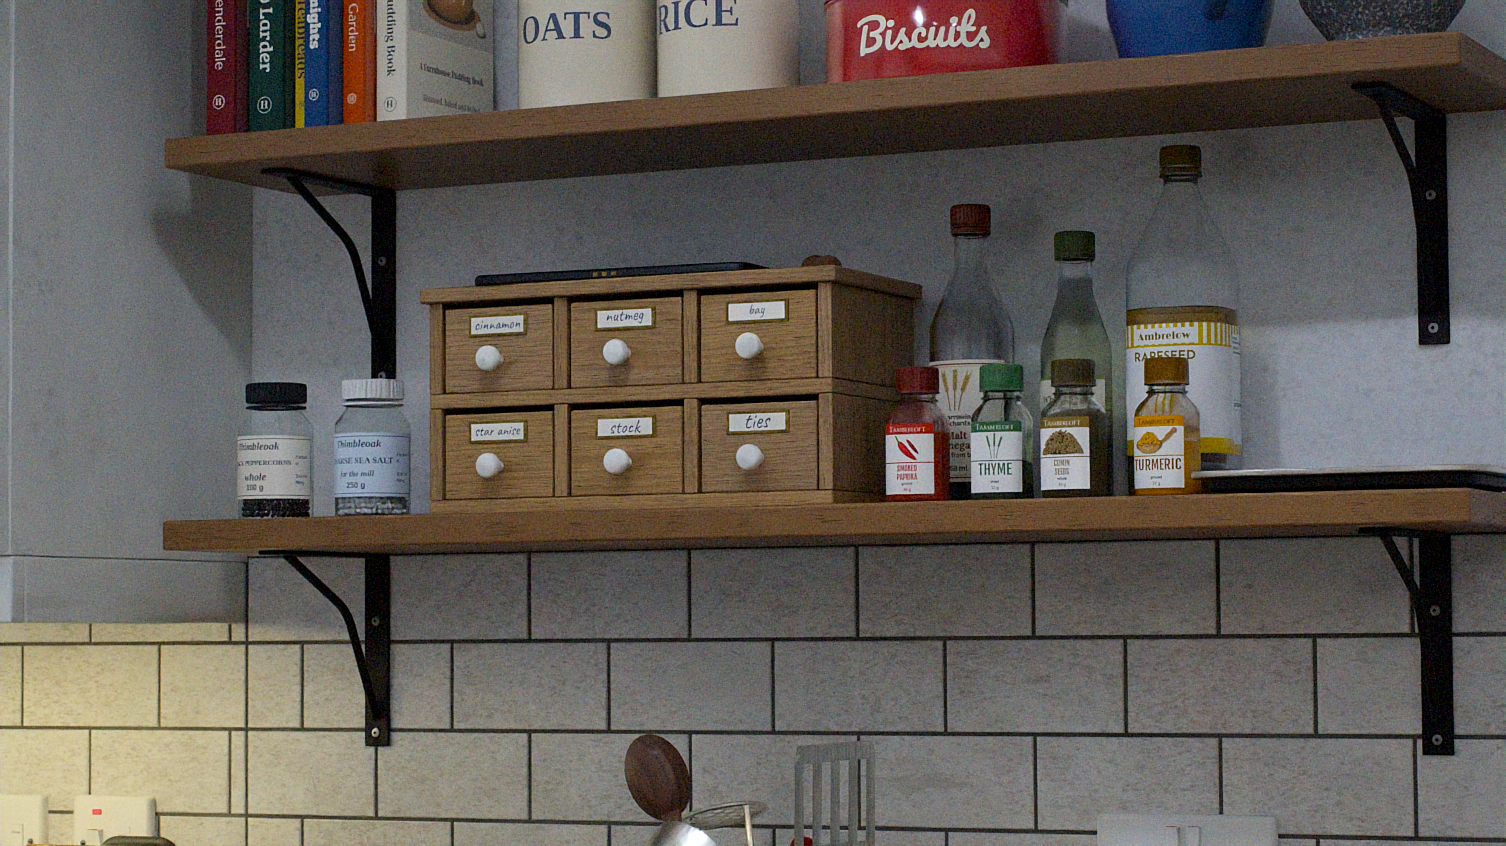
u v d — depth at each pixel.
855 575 2.806
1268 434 2.668
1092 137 2.730
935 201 2.801
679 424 2.684
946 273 2.794
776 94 2.624
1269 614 2.650
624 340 2.709
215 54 2.875
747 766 2.838
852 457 2.656
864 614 2.799
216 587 3.022
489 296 2.756
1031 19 2.612
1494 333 2.595
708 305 2.678
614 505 2.704
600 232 2.936
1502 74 2.502
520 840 2.928
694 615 2.867
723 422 2.667
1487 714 2.572
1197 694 2.672
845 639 2.807
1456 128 2.616
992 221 2.779
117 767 3.115
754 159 2.843
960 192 2.792
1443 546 2.589
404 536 2.749
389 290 3.021
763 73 2.716
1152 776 2.684
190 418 2.996
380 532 2.759
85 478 2.858
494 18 2.994
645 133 2.692
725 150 2.789
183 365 2.989
